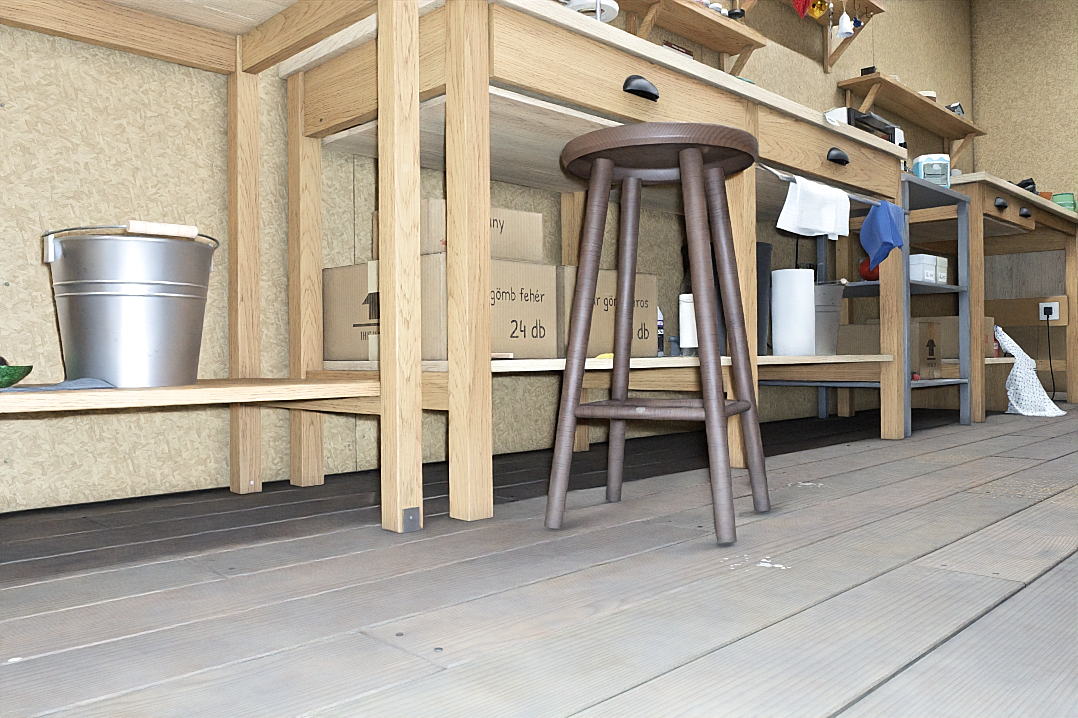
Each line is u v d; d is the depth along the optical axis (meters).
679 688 0.650
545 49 1.434
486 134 1.348
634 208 1.395
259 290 1.624
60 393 0.960
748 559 1.060
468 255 1.319
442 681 0.670
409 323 1.248
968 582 0.936
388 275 1.245
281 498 1.549
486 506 1.342
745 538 1.181
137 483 1.525
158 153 1.555
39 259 1.415
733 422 1.908
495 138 1.682
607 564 1.043
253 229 1.616
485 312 1.343
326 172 1.804
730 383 1.913
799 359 2.077
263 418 1.699
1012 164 4.514
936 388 3.794
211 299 1.625
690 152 1.207
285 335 1.734
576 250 2.254
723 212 1.334
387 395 1.249
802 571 0.996
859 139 2.271
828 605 0.859
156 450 1.549
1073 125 4.307
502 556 1.087
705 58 2.813
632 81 1.580
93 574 1.009
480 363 1.335
